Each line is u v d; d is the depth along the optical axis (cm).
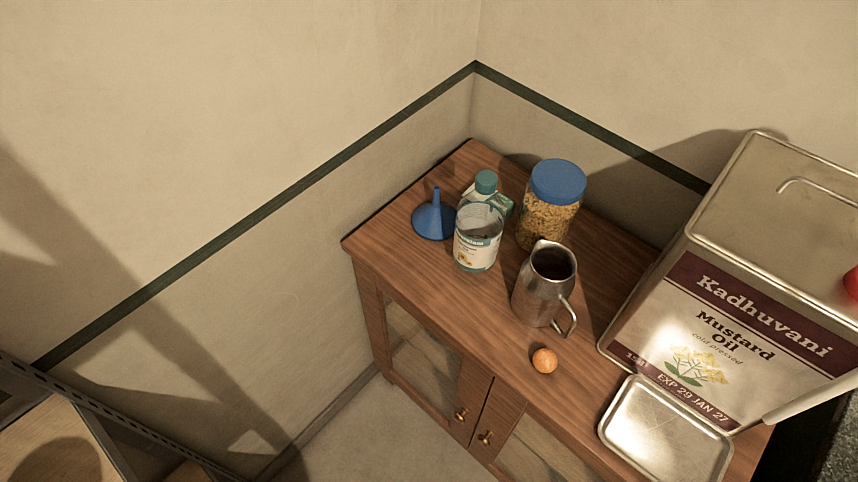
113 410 73.6
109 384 72.2
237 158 66.2
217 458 112.8
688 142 77.8
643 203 91.8
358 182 92.0
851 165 63.8
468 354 83.4
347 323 125.3
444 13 82.5
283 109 67.4
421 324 94.8
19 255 51.2
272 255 84.5
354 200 94.5
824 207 56.8
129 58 48.3
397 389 161.9
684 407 75.4
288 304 97.9
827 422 80.4
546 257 82.1
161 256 65.8
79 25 43.5
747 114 68.9
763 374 60.1
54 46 43.0
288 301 97.2
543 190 80.1
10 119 43.6
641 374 78.0
